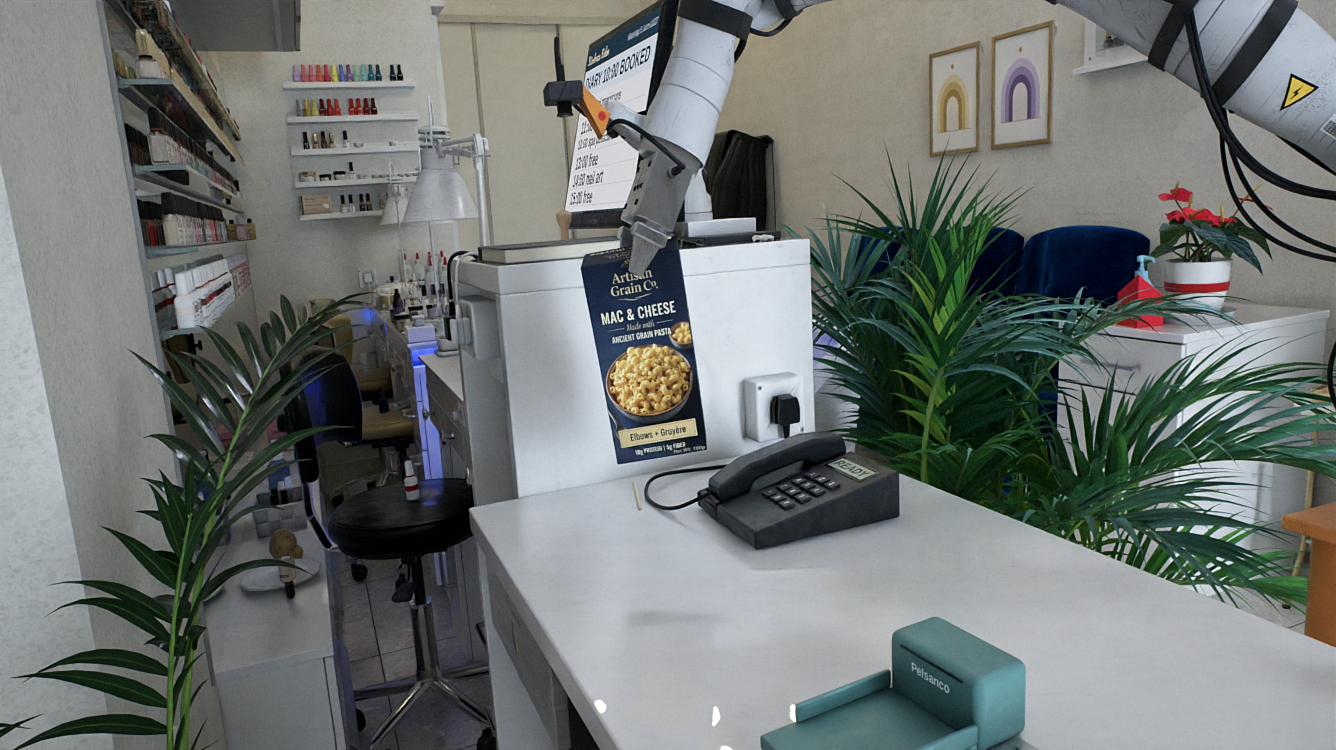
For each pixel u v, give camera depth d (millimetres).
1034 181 3597
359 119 4108
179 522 745
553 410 1210
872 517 1012
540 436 1208
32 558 834
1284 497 2628
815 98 4998
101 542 940
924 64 4120
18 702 847
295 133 4086
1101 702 640
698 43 897
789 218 5428
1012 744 595
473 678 2222
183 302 1463
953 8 3898
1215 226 2553
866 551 942
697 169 926
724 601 847
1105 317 1333
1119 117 3191
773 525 965
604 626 812
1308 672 660
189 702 859
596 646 776
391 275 4354
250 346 1031
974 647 620
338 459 4380
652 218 897
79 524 869
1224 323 2465
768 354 1336
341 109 4151
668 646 767
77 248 1004
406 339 2717
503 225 7051
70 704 865
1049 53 3422
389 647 2623
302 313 1115
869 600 828
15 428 813
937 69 4025
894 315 1479
